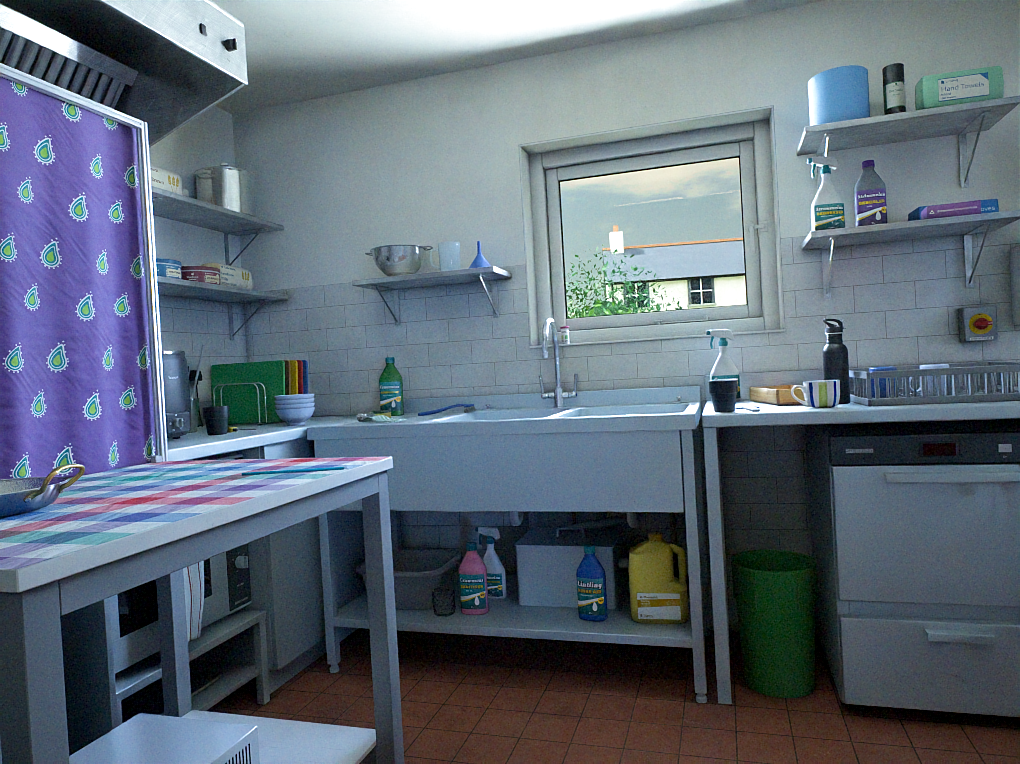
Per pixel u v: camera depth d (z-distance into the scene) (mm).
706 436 2063
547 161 2980
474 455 2315
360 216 3099
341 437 2451
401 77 2980
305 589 2496
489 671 2451
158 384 1779
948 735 1885
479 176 2933
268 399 2793
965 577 1894
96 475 1570
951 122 2284
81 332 1603
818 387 2001
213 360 3074
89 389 1613
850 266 2532
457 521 3003
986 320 2350
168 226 2862
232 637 2371
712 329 2557
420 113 3002
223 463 1666
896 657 1953
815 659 2398
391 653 1579
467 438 2320
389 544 1597
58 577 800
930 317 2462
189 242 2971
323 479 1333
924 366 2148
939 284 2451
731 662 2413
